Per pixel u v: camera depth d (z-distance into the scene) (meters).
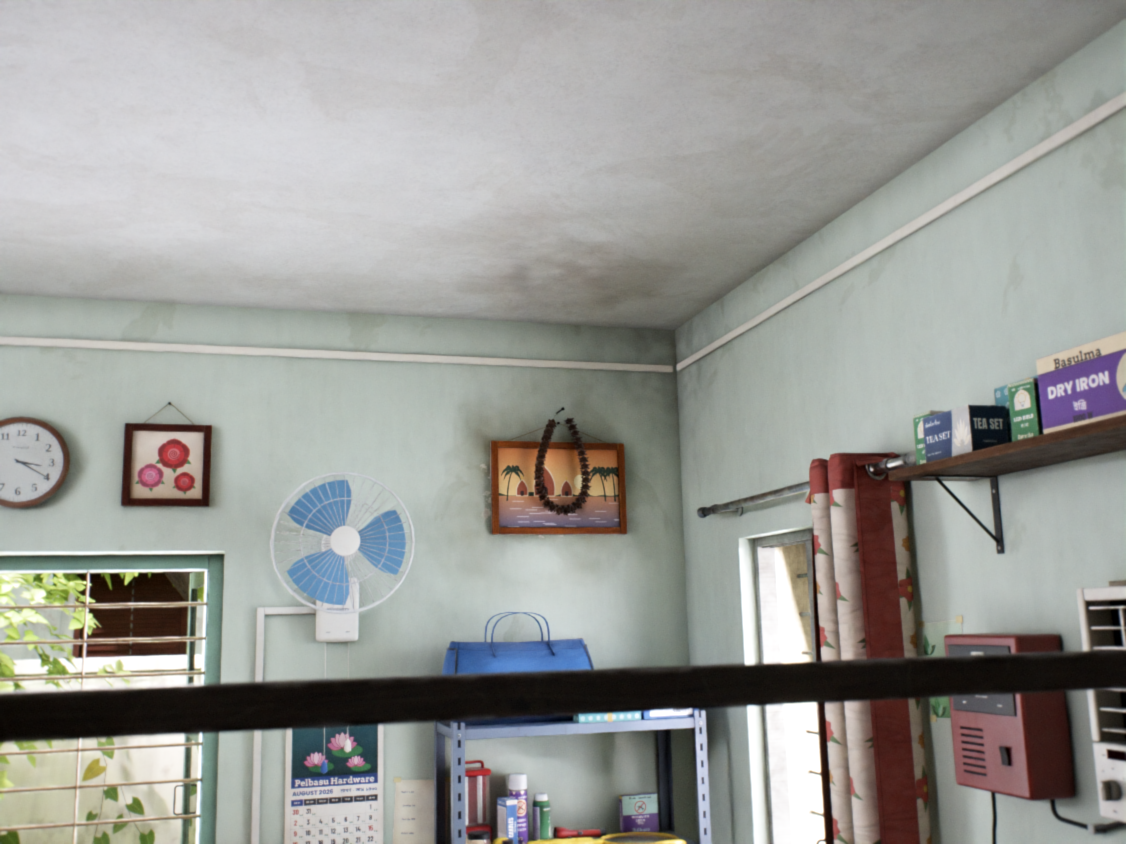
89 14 1.883
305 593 3.265
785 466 3.180
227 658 3.409
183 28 1.934
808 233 3.049
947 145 2.476
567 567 3.762
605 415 3.899
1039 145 2.167
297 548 3.265
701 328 3.797
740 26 1.973
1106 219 2.009
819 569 2.658
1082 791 2.029
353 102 2.223
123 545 3.384
